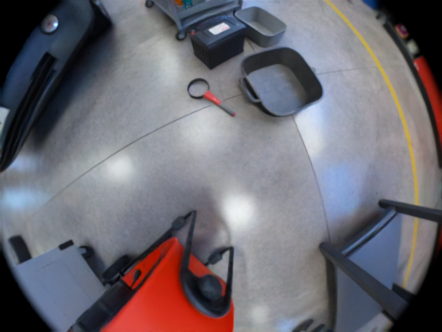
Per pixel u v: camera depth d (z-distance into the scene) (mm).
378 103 637
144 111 702
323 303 661
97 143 718
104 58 719
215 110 687
